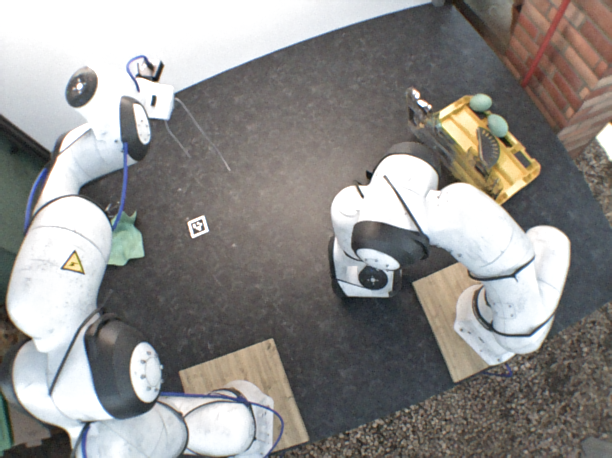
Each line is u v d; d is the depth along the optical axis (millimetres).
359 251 557
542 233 631
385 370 966
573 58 1080
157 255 1166
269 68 1330
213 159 1242
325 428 942
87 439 380
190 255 1148
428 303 985
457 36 1264
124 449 391
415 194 540
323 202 1136
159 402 523
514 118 1130
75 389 344
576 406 1565
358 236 544
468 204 496
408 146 578
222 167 1226
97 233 422
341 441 1709
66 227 390
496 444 1582
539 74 1303
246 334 1050
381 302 1023
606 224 978
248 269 1107
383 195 546
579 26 987
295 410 951
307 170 1177
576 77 1108
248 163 1216
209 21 1129
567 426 1541
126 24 1013
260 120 1262
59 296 350
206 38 1190
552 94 1281
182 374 1022
